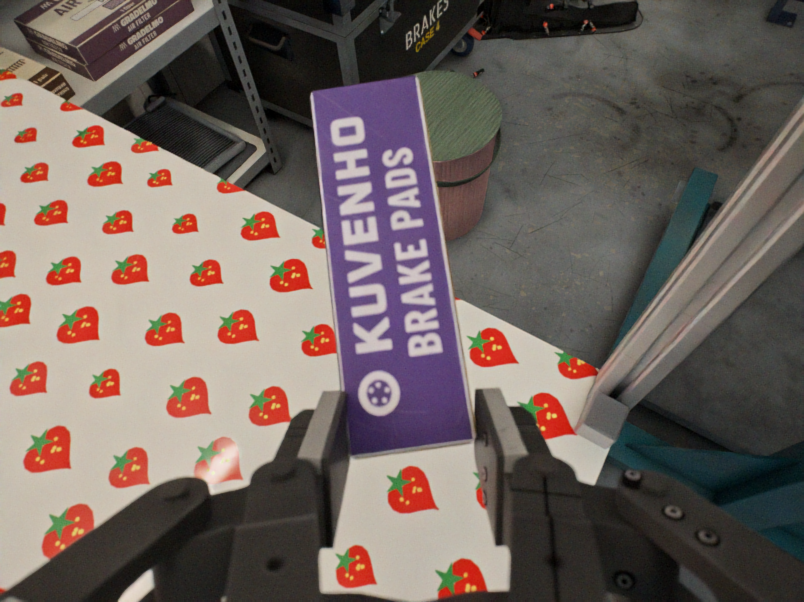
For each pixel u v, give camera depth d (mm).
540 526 77
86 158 584
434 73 1316
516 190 1540
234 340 458
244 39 1393
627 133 1643
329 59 1272
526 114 1706
